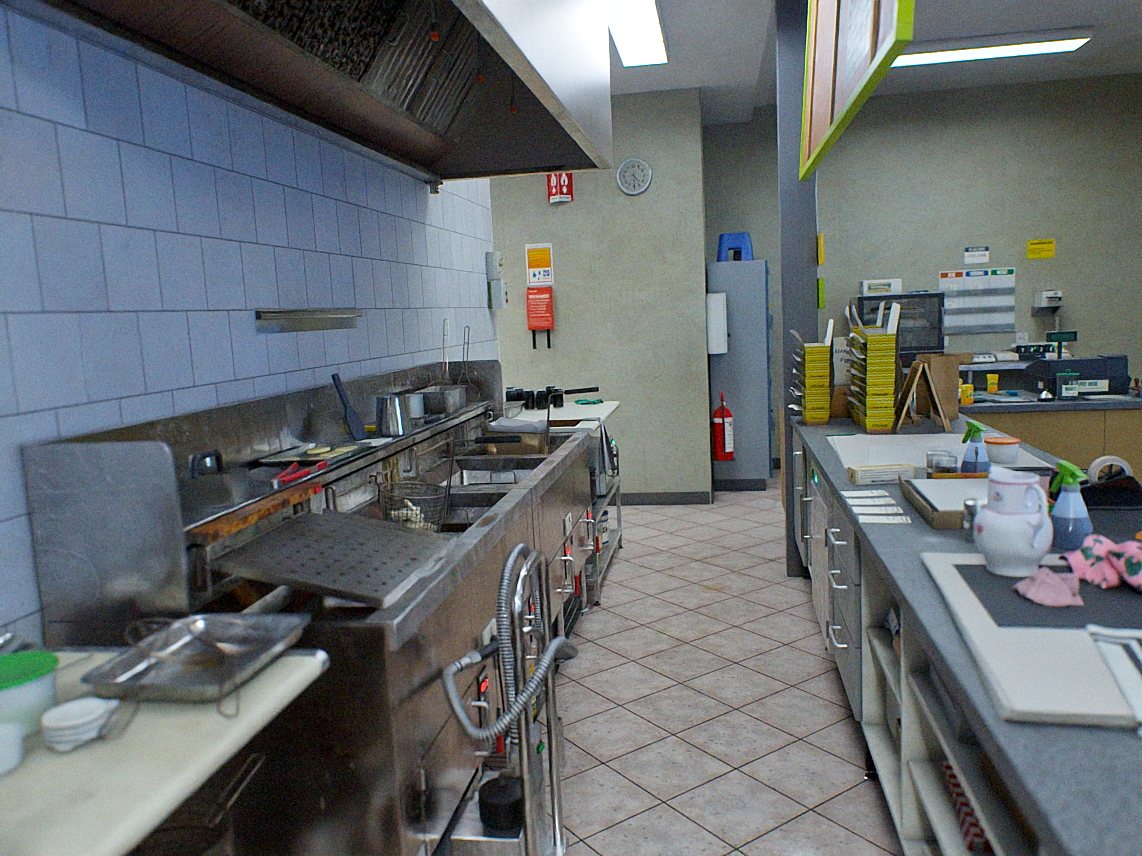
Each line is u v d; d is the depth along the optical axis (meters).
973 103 7.259
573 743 3.068
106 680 1.416
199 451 2.370
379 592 1.853
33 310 1.834
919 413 4.451
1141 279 7.242
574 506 3.877
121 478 1.749
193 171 2.410
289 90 2.877
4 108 1.776
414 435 3.269
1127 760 1.125
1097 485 2.375
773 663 3.658
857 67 2.302
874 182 7.461
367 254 3.592
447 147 4.233
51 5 1.803
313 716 1.750
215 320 2.496
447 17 3.453
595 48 3.694
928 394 4.022
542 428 4.001
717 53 5.438
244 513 2.011
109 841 1.044
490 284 5.432
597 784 2.792
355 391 3.391
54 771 1.210
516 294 6.655
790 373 4.643
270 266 2.811
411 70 3.442
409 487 3.104
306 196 3.071
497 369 4.332
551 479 3.315
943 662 1.480
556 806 2.292
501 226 6.603
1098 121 7.133
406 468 3.215
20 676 1.316
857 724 3.099
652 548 5.501
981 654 1.434
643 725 3.171
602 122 3.857
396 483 2.857
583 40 3.355
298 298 2.992
